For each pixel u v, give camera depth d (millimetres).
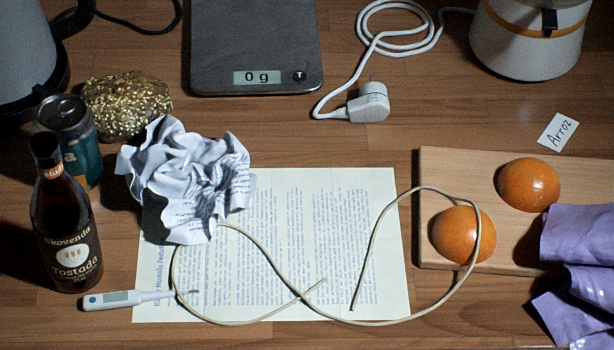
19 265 1086
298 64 1275
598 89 1285
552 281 1091
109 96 1199
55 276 1040
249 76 1258
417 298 1072
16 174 1168
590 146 1221
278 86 1248
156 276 1081
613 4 1393
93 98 1205
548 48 1239
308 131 1225
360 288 1074
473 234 1072
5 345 1023
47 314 1047
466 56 1318
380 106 1212
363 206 1151
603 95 1278
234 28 1315
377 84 1230
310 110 1248
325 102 1257
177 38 1326
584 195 1150
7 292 1063
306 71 1267
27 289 1067
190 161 1176
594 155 1211
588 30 1357
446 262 1085
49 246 998
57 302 1057
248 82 1251
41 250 1017
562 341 1036
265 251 1101
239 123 1230
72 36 1323
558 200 1144
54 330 1035
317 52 1290
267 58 1280
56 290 1067
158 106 1209
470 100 1266
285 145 1209
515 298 1076
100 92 1209
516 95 1274
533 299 1075
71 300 1059
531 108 1260
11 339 1027
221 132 1220
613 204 1094
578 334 1030
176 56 1304
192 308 1050
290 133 1222
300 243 1114
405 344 1035
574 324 1034
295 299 1062
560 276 1086
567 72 1304
